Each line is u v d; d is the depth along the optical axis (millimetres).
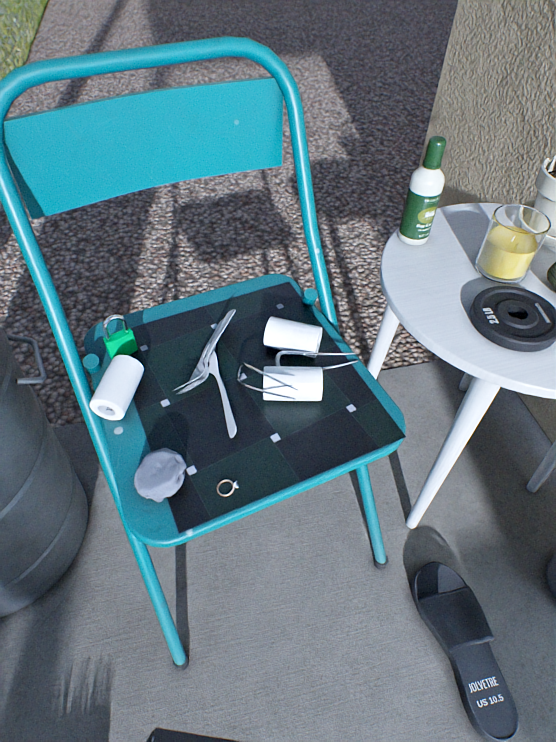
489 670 796
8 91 509
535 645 845
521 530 984
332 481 1055
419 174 708
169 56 555
